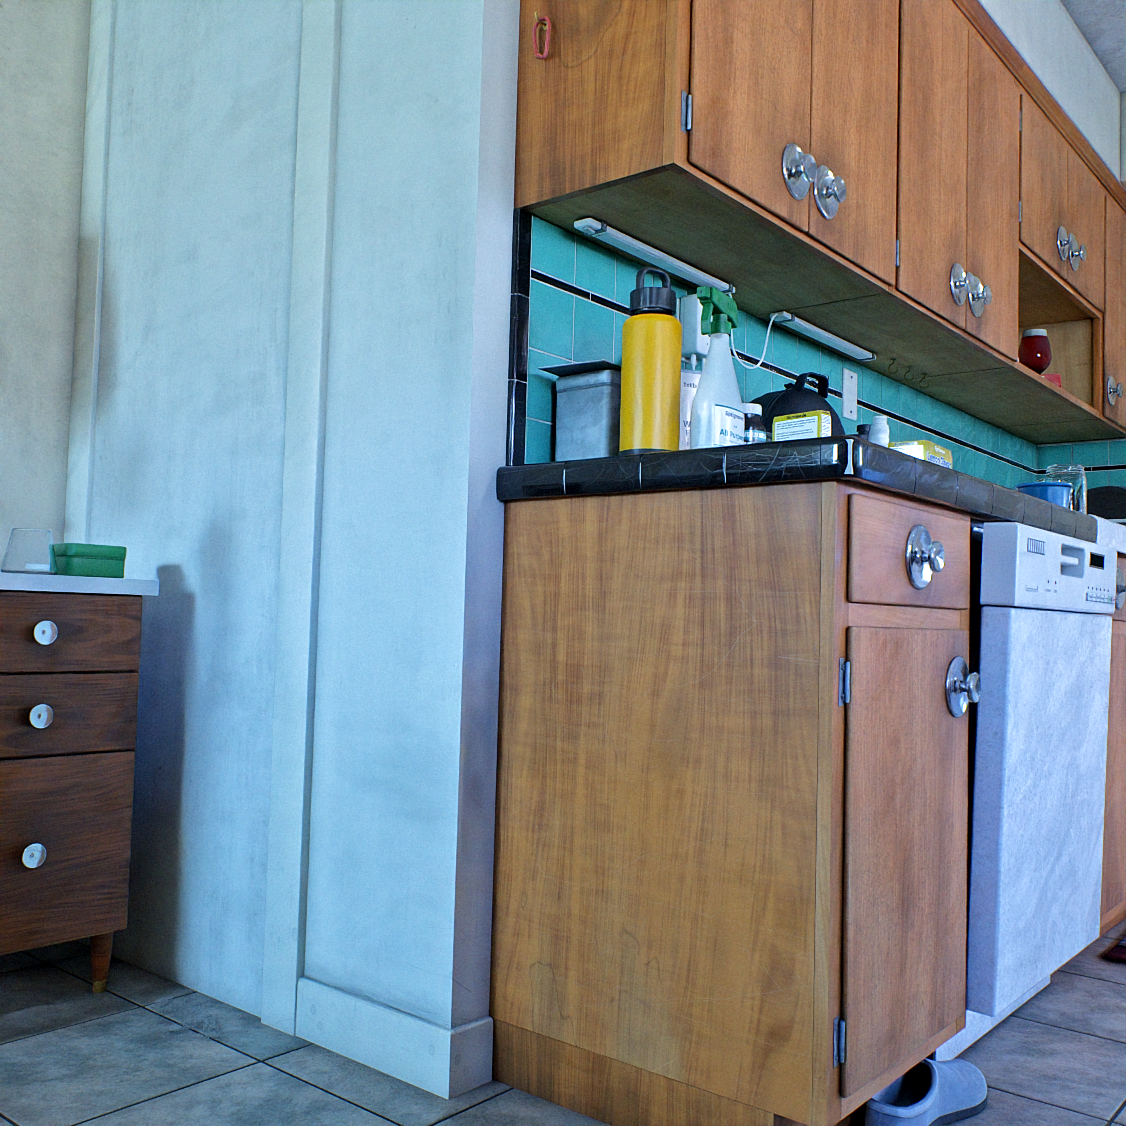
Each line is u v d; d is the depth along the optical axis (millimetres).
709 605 1460
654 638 1513
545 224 1775
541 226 1768
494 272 1694
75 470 2376
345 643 1803
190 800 2050
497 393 1697
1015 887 1713
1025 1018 1985
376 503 1774
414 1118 1520
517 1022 1629
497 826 1676
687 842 1461
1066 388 3335
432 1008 1630
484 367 1675
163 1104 1542
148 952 2111
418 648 1693
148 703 2161
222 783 1989
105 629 1955
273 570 1929
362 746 1762
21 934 1837
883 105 2063
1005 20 2580
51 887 1876
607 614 1567
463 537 1645
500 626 1696
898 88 2140
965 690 1615
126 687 1984
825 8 1882
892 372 2762
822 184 1862
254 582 1962
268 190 2003
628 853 1520
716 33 1609
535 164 1704
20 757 1857
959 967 1627
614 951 1526
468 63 1696
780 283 2072
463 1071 1606
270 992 1848
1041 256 2809
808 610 1369
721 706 1440
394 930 1691
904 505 1516
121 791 1974
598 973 1541
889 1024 1433
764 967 1379
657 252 1889
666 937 1473
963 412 3214
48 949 2224
